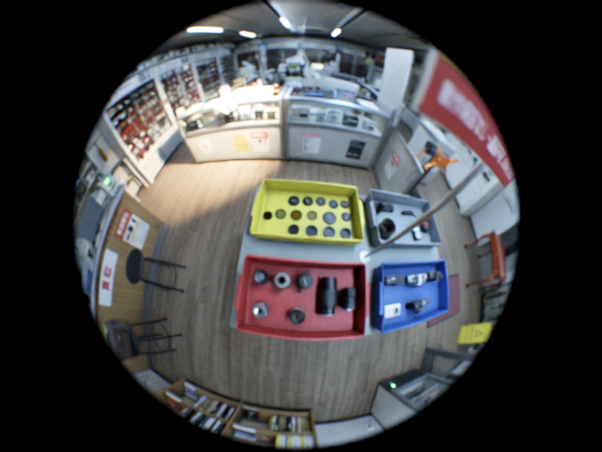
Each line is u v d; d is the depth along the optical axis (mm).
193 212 1573
